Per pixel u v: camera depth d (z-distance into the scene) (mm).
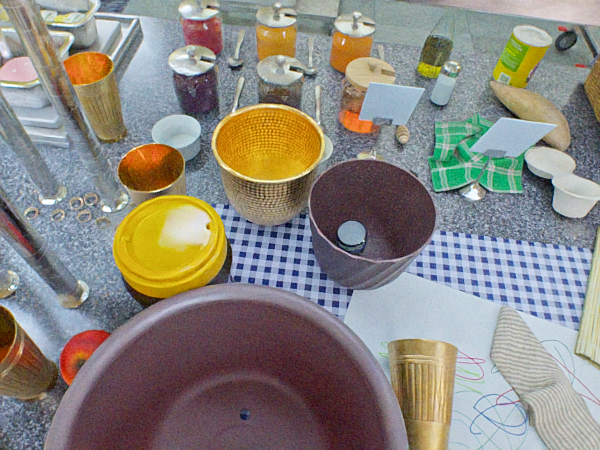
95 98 642
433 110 827
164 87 823
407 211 580
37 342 531
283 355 474
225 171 545
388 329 566
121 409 406
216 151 541
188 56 731
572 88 896
